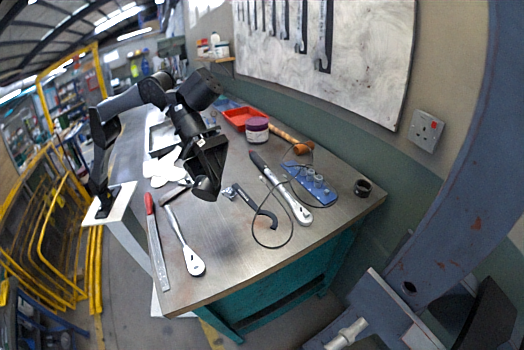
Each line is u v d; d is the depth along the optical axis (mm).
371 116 540
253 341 959
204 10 1429
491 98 67
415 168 478
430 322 501
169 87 356
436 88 334
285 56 772
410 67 368
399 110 446
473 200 105
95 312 931
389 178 578
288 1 586
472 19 150
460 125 312
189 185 374
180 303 349
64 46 5386
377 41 401
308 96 785
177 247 458
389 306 214
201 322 1036
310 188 608
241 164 726
